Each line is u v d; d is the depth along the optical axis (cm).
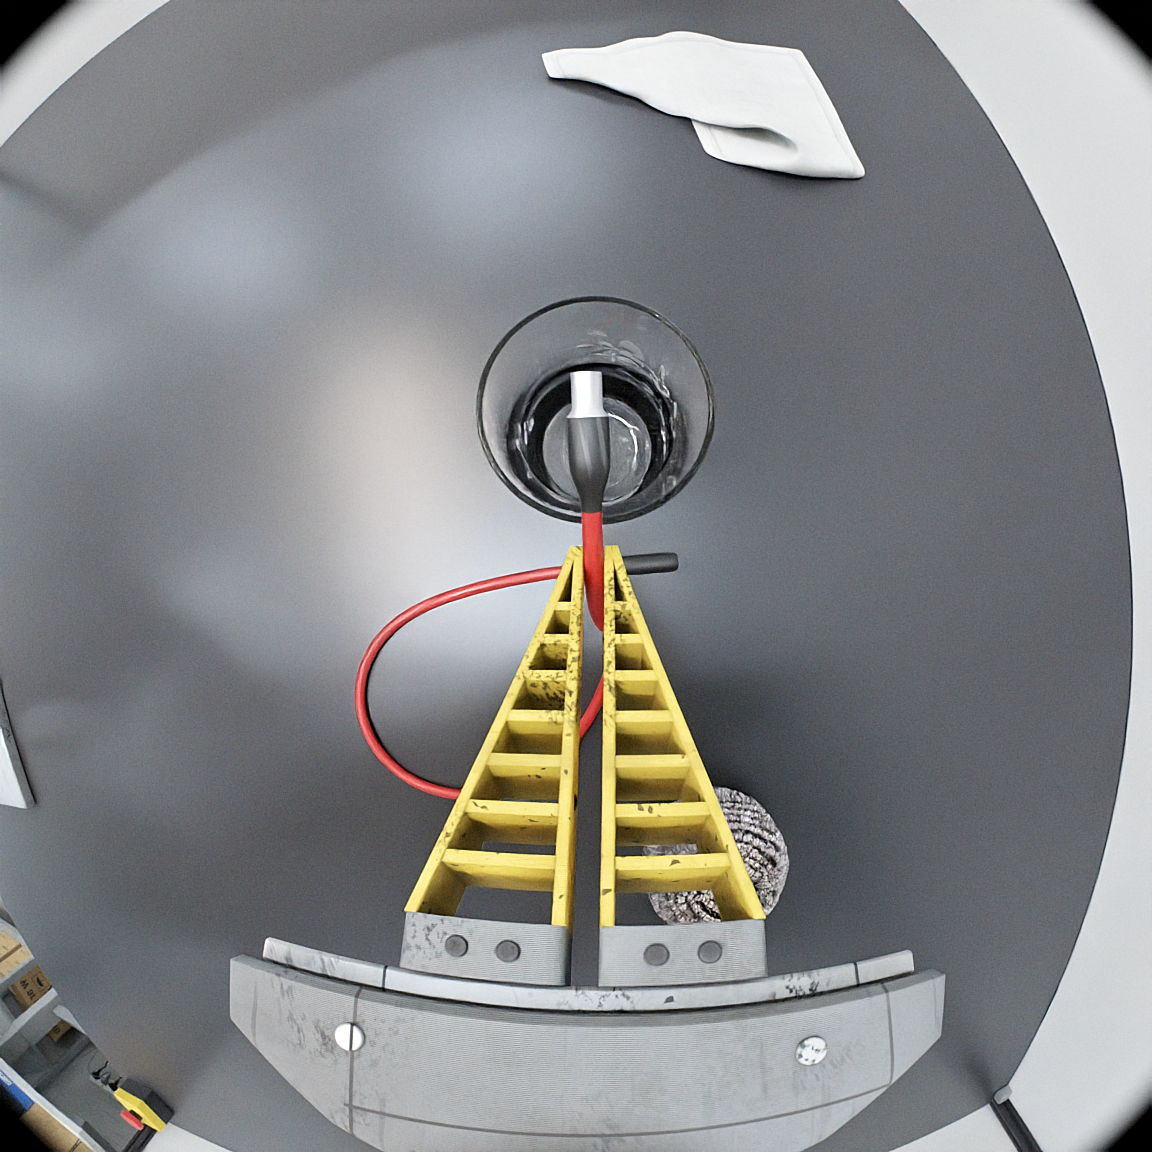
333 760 29.6
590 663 28.6
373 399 28.0
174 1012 33.2
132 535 29.2
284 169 27.0
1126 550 26.6
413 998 7.9
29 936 34.7
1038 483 26.7
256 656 29.4
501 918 30.0
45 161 27.1
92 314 28.2
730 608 28.1
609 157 26.4
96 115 26.5
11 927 112.9
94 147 26.9
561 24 25.4
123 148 27.0
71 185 27.3
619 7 25.0
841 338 26.8
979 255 25.7
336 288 27.6
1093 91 11.9
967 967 29.4
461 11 25.4
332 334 27.8
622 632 15.7
